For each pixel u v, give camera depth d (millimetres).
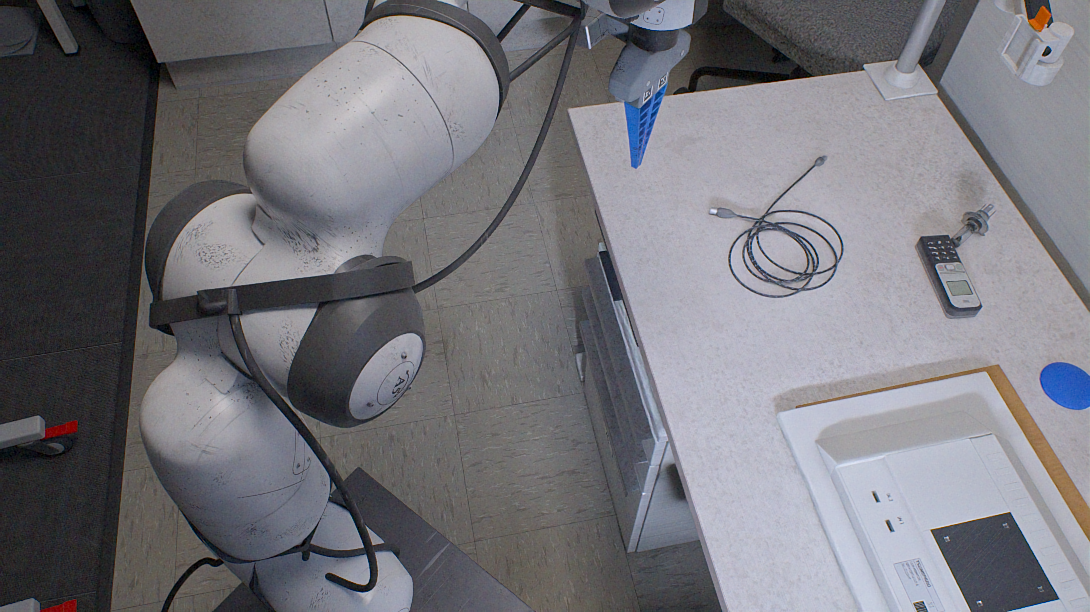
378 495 1197
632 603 1706
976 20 1440
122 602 1696
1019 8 1133
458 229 2274
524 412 1955
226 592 1710
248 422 570
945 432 1066
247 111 2534
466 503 1825
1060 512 1030
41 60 2659
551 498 1834
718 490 1060
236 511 607
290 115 514
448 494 1837
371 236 553
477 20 574
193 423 557
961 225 1319
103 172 2382
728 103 1478
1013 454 1063
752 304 1227
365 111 519
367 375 531
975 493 1010
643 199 1344
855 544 1004
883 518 999
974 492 1011
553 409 1960
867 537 985
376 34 552
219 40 2405
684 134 1431
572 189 2364
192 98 2565
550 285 2168
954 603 941
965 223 1298
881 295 1239
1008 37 1049
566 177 2390
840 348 1185
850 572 985
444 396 1977
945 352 1183
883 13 1932
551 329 2090
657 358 1172
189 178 2372
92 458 1877
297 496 646
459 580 1129
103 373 2003
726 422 1115
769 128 1442
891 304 1230
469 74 558
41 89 2581
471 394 1981
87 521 1793
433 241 2249
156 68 2640
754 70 2668
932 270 1243
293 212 522
